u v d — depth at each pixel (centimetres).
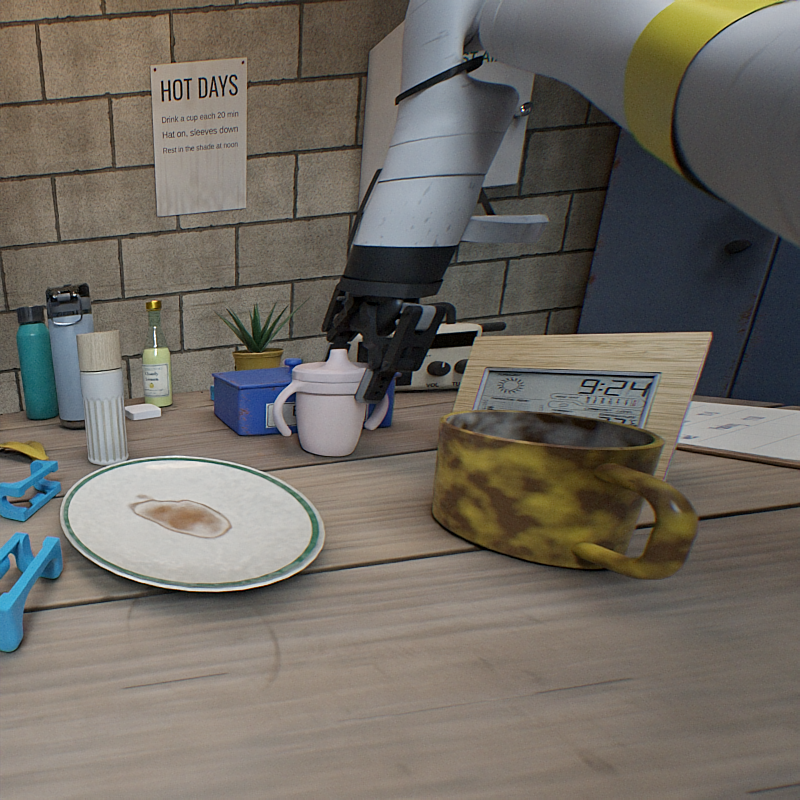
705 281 94.3
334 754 13.4
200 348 121.2
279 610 20.1
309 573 23.2
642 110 12.1
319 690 15.7
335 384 36.3
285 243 115.3
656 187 100.1
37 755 14.4
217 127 106.5
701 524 23.2
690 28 10.4
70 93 102.5
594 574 20.2
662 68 11.0
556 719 13.8
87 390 42.3
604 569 20.5
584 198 118.0
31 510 33.5
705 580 19.1
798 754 12.1
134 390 123.0
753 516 23.4
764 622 16.5
